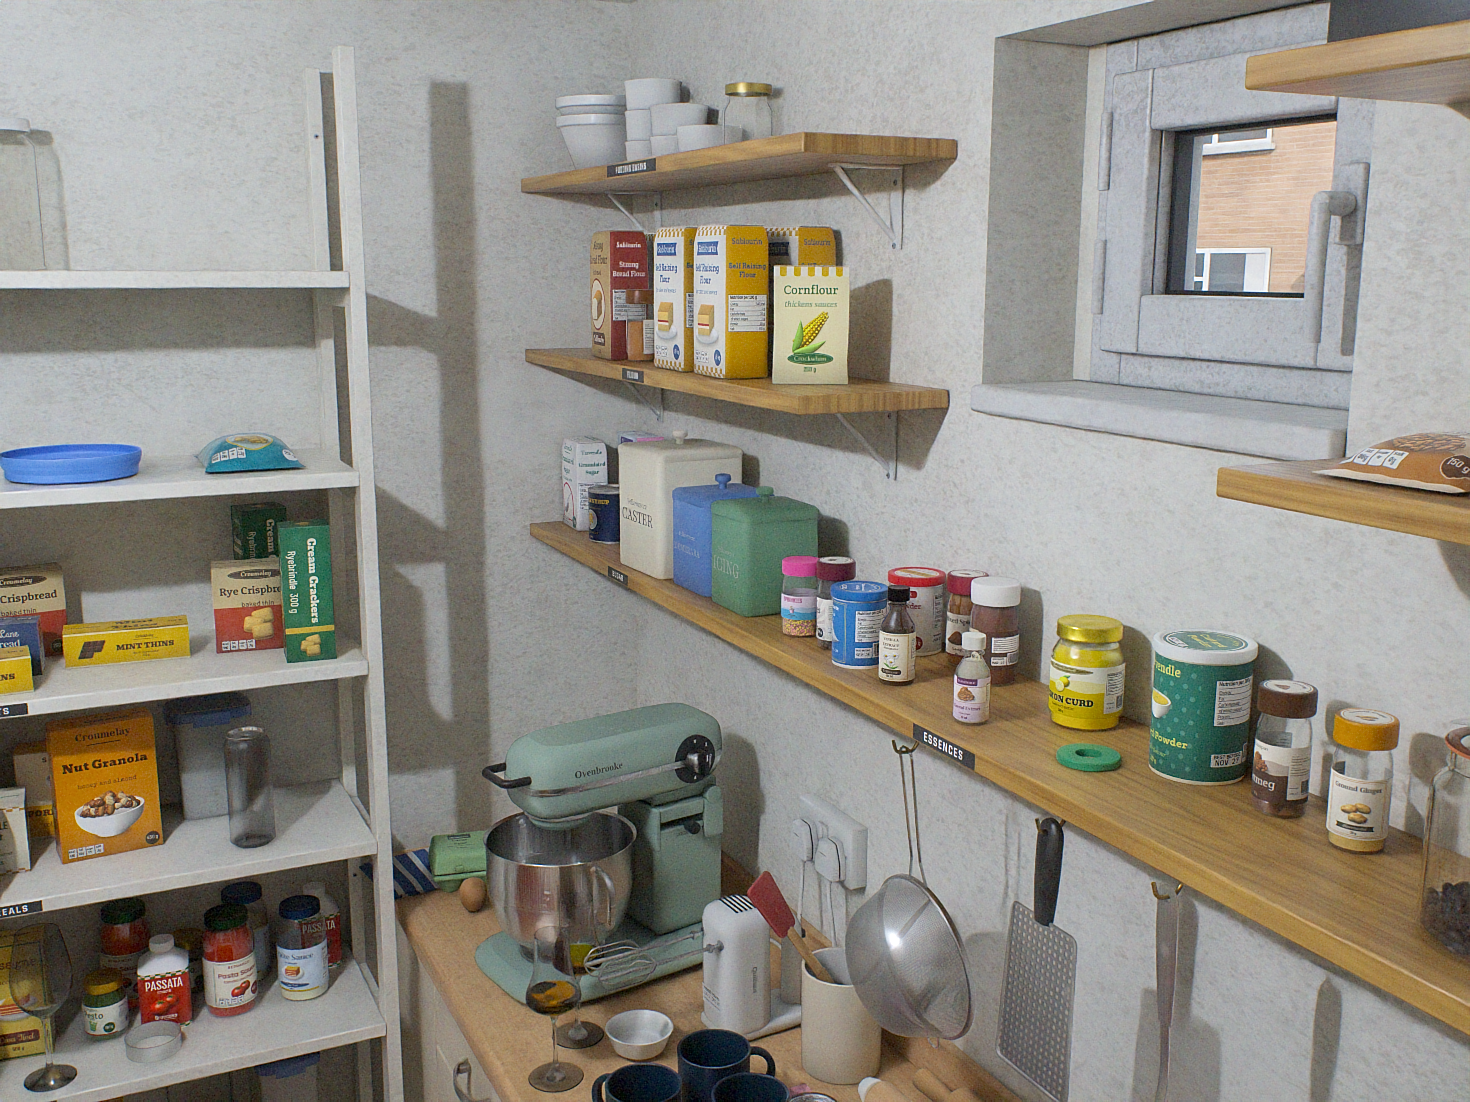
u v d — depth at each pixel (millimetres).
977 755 1315
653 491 2013
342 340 2281
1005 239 1575
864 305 1804
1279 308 1338
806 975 1771
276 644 2148
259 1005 2251
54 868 2038
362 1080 2473
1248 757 1282
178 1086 2378
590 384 2480
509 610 2488
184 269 2159
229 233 2178
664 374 1891
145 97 2095
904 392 1624
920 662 1612
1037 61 1552
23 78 2022
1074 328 1639
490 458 2424
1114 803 1190
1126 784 1234
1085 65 1581
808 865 2071
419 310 2327
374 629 2084
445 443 2385
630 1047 1801
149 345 2157
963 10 1568
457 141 2306
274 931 2404
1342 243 1258
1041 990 1314
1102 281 1550
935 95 1629
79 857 2061
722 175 1905
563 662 2551
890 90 1710
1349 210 1239
